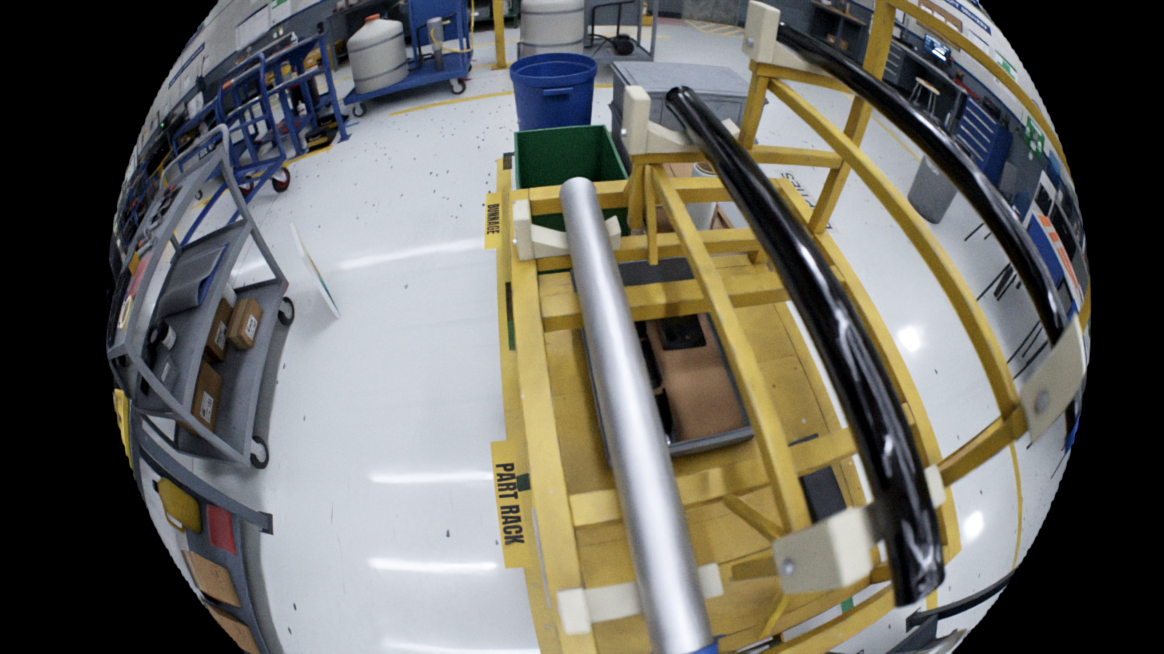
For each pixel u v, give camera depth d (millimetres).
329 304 1392
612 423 547
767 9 464
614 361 591
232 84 1584
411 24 2410
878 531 292
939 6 2152
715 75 1663
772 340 1107
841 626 394
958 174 315
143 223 645
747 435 819
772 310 1172
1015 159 2186
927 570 206
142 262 500
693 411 966
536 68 1674
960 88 2344
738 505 474
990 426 363
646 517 459
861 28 4071
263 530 885
